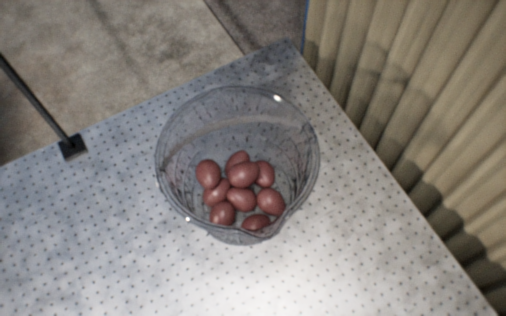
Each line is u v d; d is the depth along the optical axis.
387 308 0.975
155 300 1.001
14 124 2.056
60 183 1.132
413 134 1.087
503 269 1.043
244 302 0.992
